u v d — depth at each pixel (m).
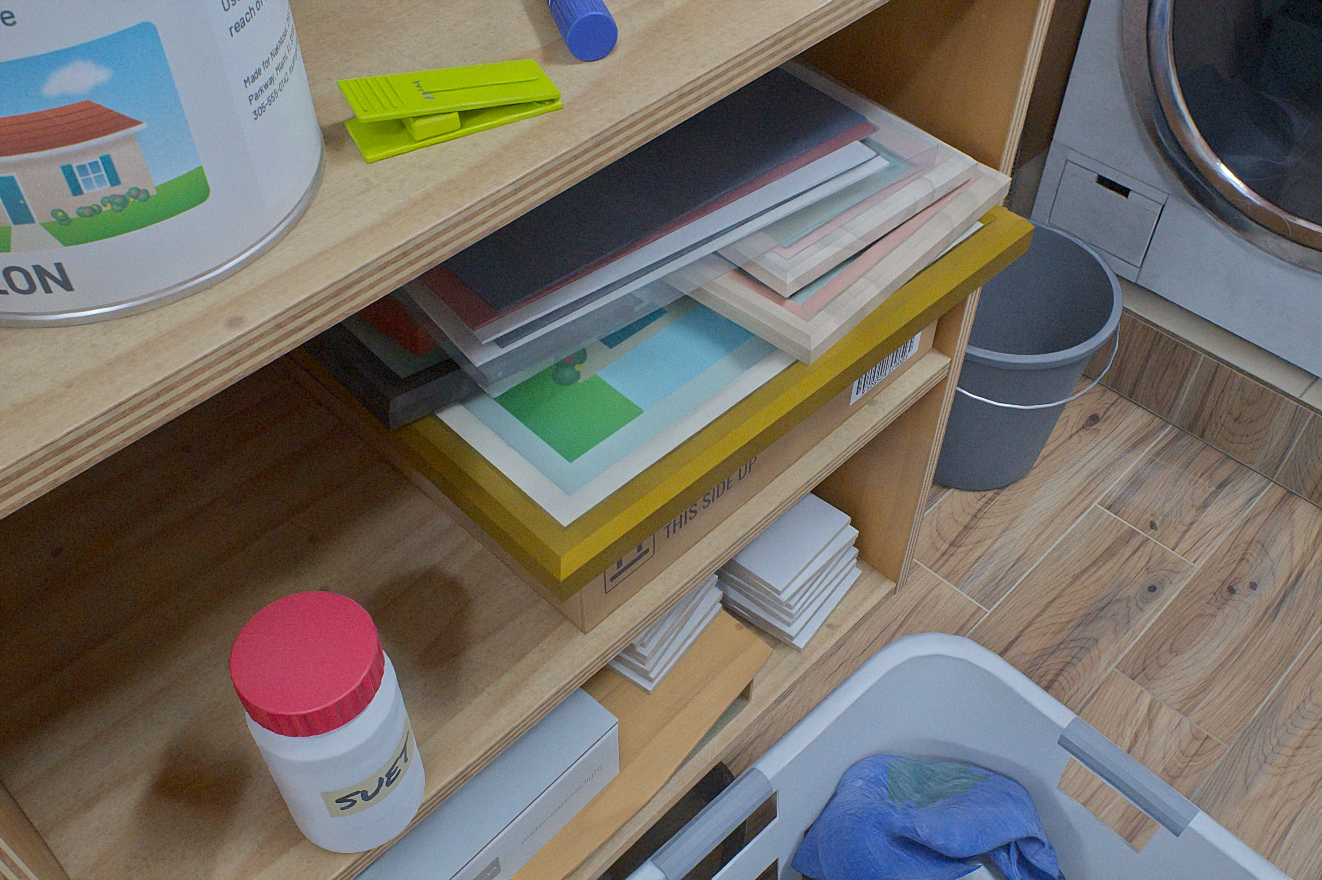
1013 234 0.786
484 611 0.792
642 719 1.015
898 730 1.234
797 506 1.133
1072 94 1.645
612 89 0.521
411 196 0.472
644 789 0.973
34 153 0.375
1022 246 0.800
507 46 0.545
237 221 0.431
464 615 0.790
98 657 0.771
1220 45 1.460
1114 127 1.627
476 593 0.802
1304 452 1.638
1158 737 1.439
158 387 0.407
